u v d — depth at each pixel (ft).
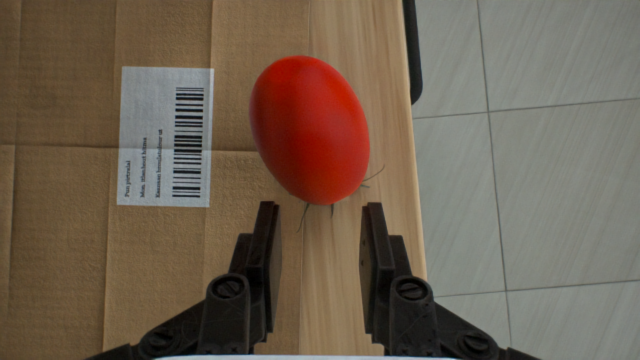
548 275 3.715
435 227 3.741
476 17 3.778
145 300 0.795
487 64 3.767
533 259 3.720
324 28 0.817
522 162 3.742
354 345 0.802
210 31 0.805
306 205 0.762
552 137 3.743
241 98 0.801
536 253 3.721
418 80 1.138
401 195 0.808
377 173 0.770
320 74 0.589
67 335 0.796
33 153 0.805
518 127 3.750
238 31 0.804
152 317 0.794
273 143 0.605
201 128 0.801
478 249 3.731
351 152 0.633
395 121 0.811
